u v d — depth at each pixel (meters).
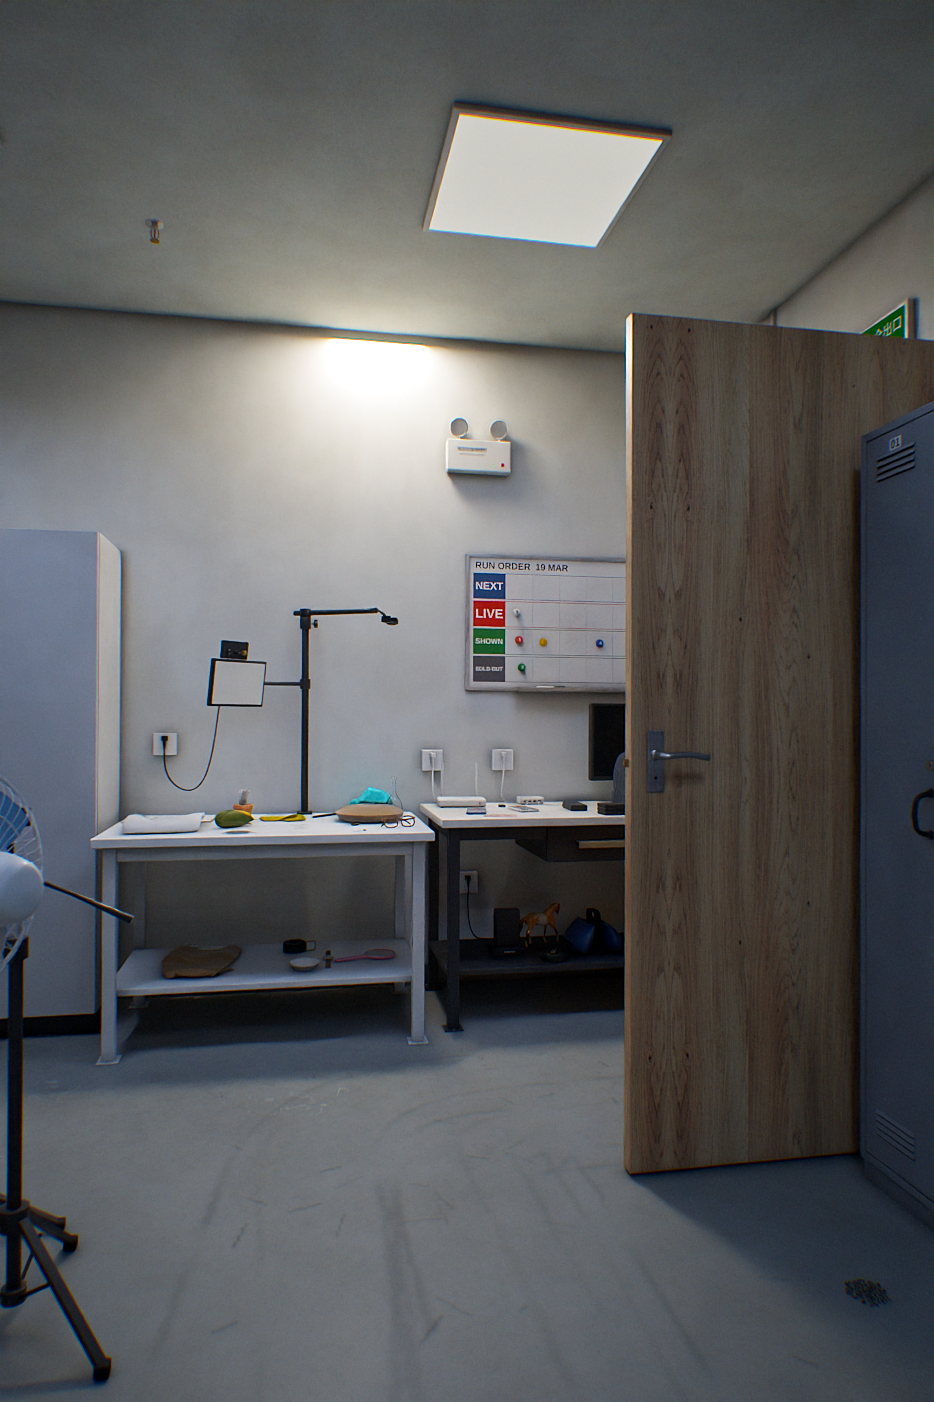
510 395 3.801
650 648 2.176
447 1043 3.035
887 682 2.077
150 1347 1.572
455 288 3.313
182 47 2.122
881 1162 2.094
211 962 3.174
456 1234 1.918
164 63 2.174
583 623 3.842
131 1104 2.551
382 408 3.699
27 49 2.130
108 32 2.076
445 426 3.748
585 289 3.317
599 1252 1.855
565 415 3.845
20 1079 1.620
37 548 3.057
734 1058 2.210
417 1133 2.381
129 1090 2.646
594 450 3.869
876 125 2.392
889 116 2.356
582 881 3.847
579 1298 1.708
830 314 3.112
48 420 3.459
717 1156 2.200
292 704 3.625
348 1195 2.072
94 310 3.493
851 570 2.277
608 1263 1.818
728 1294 1.722
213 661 3.311
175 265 3.151
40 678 3.056
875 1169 2.127
